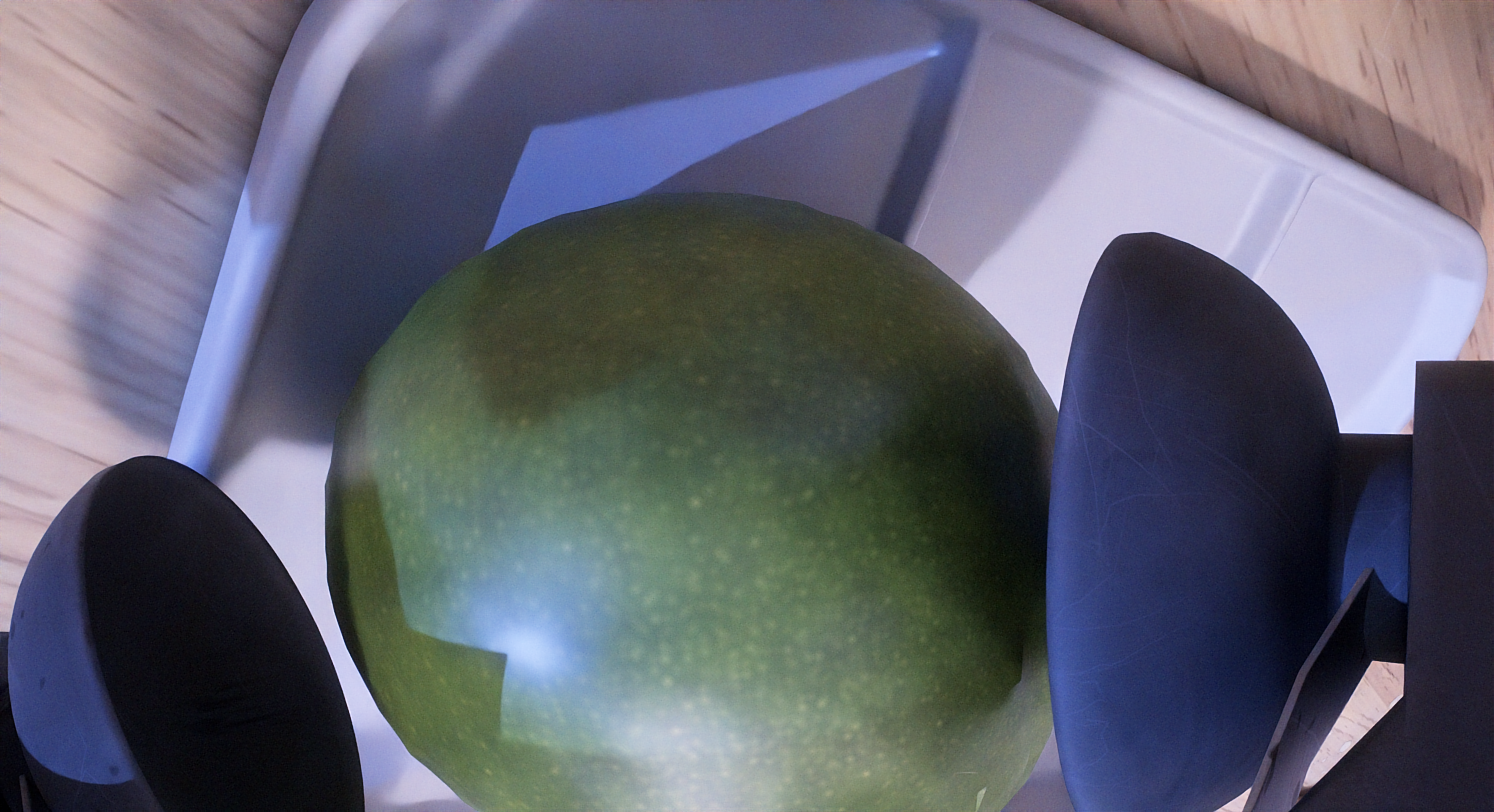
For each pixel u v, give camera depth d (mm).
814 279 85
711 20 110
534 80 106
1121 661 61
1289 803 63
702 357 79
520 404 80
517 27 102
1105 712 62
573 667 77
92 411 111
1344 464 68
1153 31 138
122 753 75
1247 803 57
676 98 113
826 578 76
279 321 110
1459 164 183
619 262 86
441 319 89
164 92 96
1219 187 157
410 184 107
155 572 102
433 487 81
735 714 77
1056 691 62
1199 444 61
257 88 99
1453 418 62
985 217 142
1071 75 132
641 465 76
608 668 77
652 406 77
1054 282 155
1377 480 66
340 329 114
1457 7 159
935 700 80
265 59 98
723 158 120
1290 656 64
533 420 79
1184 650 61
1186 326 65
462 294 91
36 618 78
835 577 76
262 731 108
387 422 86
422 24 99
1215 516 61
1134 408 62
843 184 129
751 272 84
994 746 85
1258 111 149
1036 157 139
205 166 101
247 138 101
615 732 78
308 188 100
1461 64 168
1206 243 163
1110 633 61
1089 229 151
